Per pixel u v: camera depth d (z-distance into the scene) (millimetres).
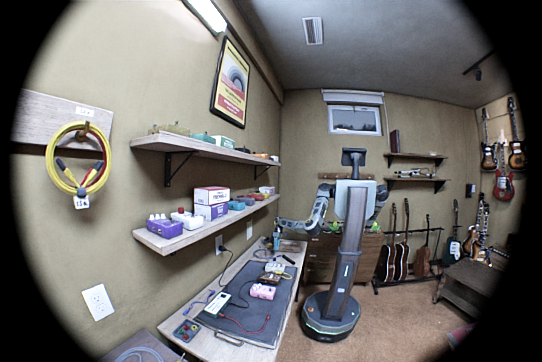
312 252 1630
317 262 1606
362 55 1176
